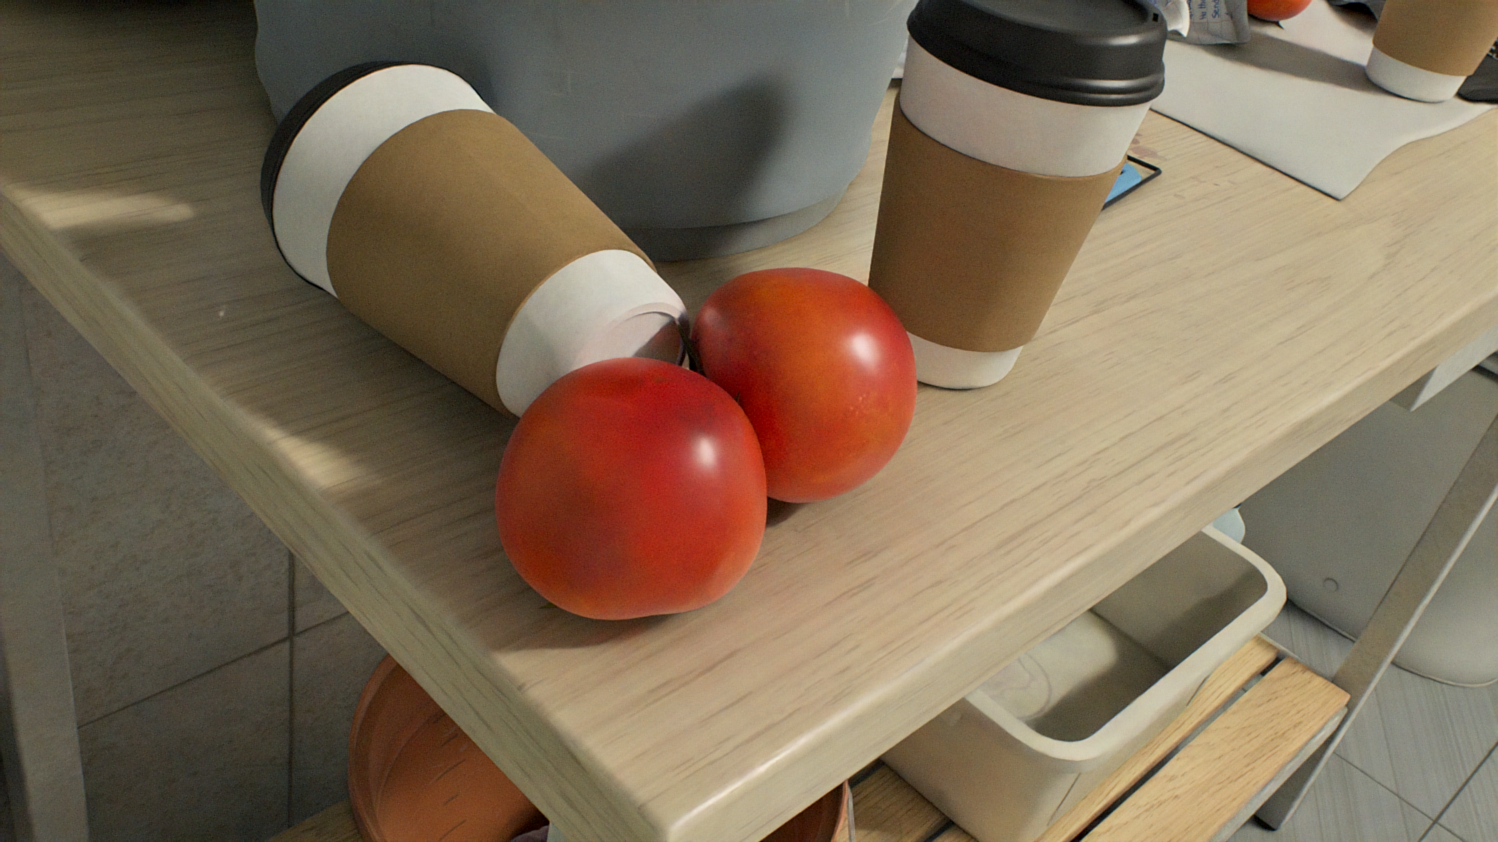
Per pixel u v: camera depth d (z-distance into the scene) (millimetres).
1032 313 376
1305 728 1234
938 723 1036
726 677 283
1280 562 1709
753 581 309
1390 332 477
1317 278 503
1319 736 1252
